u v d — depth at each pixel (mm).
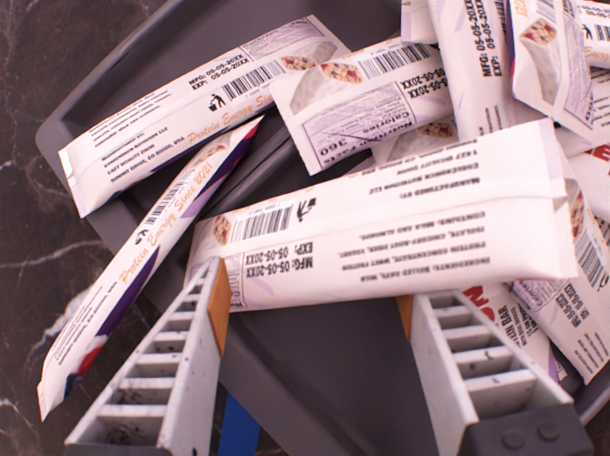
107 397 92
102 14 236
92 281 231
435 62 168
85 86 204
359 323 218
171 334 112
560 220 96
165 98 198
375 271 120
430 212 113
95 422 87
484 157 109
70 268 233
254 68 200
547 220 97
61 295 233
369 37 221
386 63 169
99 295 156
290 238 143
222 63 204
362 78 168
